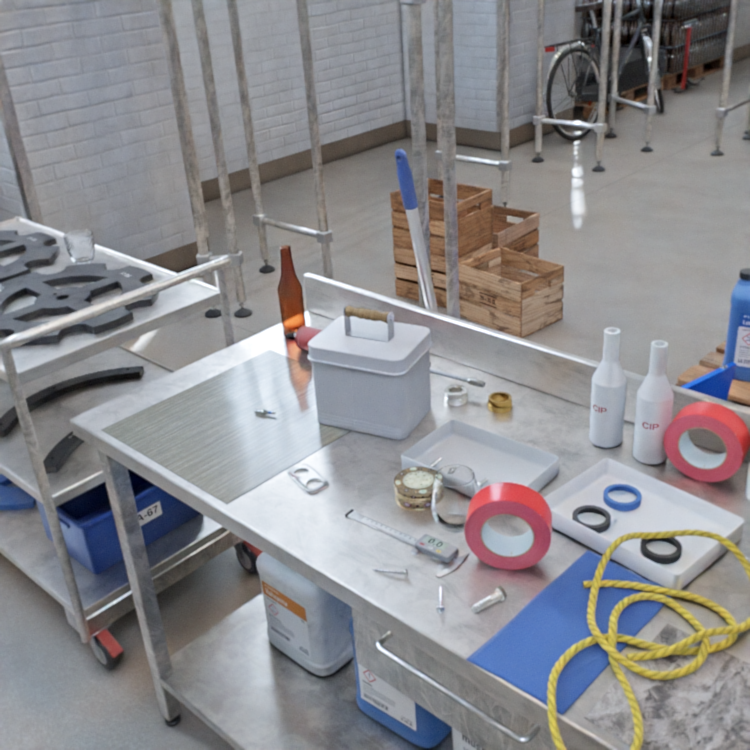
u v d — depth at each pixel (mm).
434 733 1981
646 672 1197
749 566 1347
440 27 2980
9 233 2956
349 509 1574
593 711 1160
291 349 2152
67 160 4531
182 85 4881
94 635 2446
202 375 2062
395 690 1968
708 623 1283
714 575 1369
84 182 4628
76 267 2632
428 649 1308
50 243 2877
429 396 1840
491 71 6889
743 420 1593
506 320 4185
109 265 2689
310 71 4294
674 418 1580
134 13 4575
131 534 2044
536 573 1397
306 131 6914
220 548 2700
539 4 6283
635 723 1130
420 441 1689
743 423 1539
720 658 1225
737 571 1374
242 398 1951
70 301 2403
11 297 2474
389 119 7529
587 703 1173
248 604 2440
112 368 2852
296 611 2142
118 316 2293
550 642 1266
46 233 2998
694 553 1410
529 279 4079
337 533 1517
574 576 1380
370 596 1375
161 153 4904
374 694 2029
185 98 4915
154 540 2643
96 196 4697
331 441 1773
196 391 1994
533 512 1349
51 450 2398
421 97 2968
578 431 1748
